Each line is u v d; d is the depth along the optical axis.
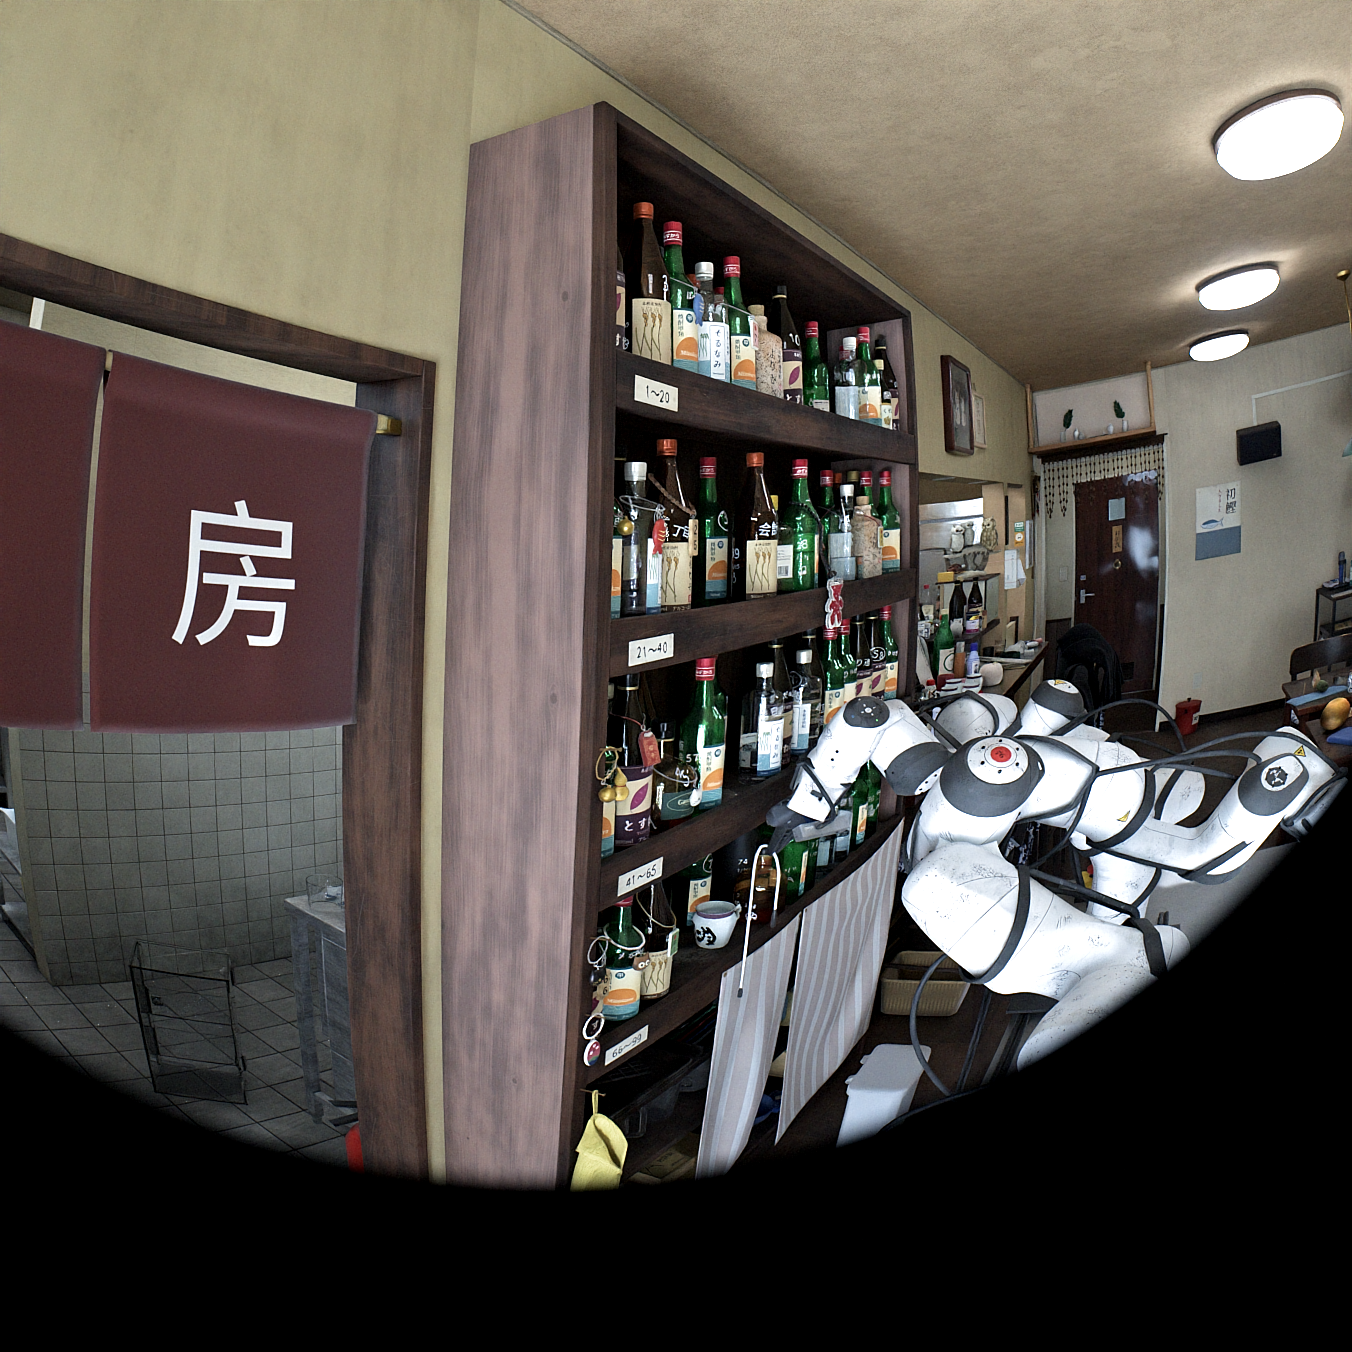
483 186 1.380
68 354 0.877
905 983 1.724
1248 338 4.392
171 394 0.976
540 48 1.642
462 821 1.033
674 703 1.536
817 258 1.849
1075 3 1.458
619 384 1.165
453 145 1.401
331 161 1.198
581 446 1.124
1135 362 4.865
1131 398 5.171
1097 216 2.476
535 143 1.338
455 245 1.359
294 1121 1.155
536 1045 0.809
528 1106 0.759
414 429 1.219
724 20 1.626
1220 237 2.632
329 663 1.055
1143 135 1.936
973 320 3.701
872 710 1.072
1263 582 4.038
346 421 1.171
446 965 0.948
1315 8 1.306
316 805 2.569
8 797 2.896
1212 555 4.384
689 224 1.677
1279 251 2.777
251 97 1.110
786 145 2.114
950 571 4.165
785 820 1.102
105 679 0.807
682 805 1.124
